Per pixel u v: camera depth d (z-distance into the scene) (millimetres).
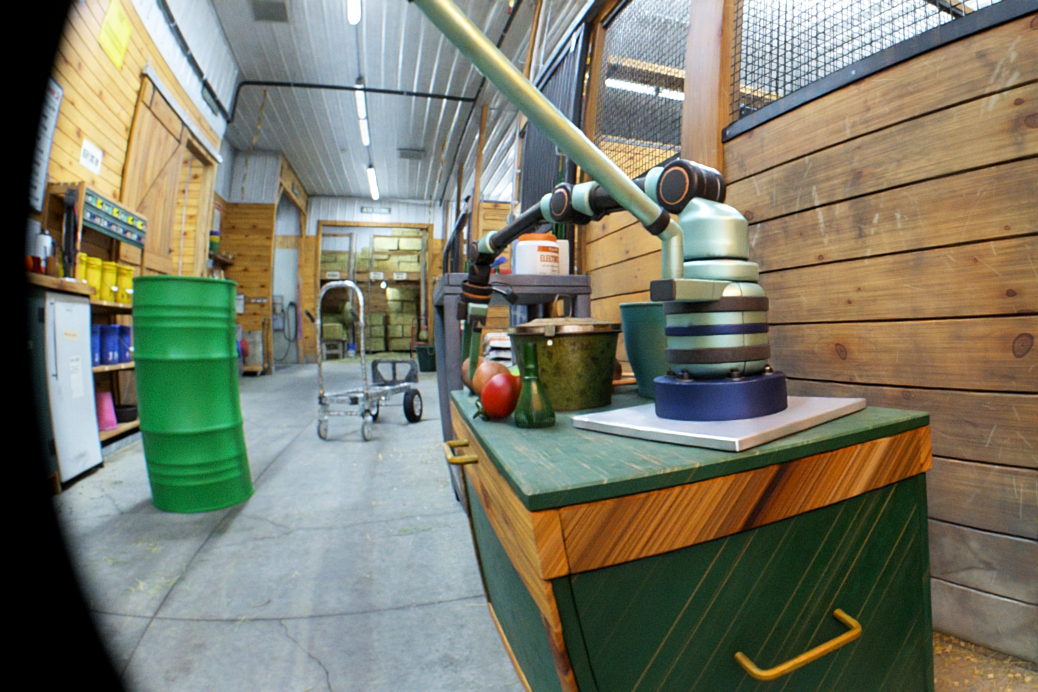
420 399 3263
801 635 567
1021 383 965
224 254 4403
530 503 373
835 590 611
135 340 690
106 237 946
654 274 1915
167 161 1728
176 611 354
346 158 6569
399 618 832
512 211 3764
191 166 2543
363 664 616
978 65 1023
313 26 3133
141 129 1230
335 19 3215
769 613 540
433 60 4634
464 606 978
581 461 482
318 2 2861
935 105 1091
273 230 5350
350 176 7440
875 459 666
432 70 4821
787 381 1394
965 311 1044
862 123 1224
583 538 402
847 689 606
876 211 1194
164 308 805
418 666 690
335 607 761
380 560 1076
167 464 733
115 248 1073
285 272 7310
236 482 1062
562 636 377
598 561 408
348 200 8559
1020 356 967
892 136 1165
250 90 3504
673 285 596
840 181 1268
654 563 455
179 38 1495
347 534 1167
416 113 5787
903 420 709
